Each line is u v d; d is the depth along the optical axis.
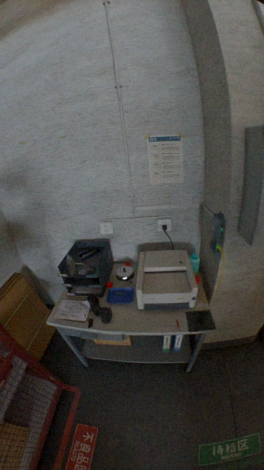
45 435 0.605
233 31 0.290
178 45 0.586
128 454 0.557
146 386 1.027
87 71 0.726
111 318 0.869
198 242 1.179
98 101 0.821
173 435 0.649
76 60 0.688
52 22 0.518
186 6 0.378
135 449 0.589
